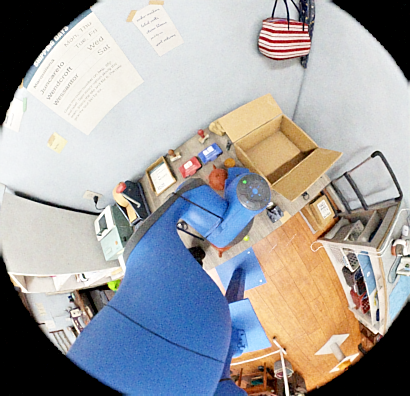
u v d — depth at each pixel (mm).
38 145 164
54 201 365
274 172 517
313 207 980
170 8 110
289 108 901
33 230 178
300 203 463
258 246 1238
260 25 235
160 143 610
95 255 489
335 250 914
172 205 185
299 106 879
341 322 586
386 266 206
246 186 229
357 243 488
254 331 331
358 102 351
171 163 661
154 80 336
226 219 245
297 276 1039
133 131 464
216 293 89
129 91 316
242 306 383
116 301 54
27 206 173
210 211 255
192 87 441
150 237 114
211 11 157
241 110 443
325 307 791
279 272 1107
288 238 1179
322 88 540
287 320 890
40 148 179
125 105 351
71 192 433
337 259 864
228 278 1208
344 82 350
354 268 615
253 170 464
